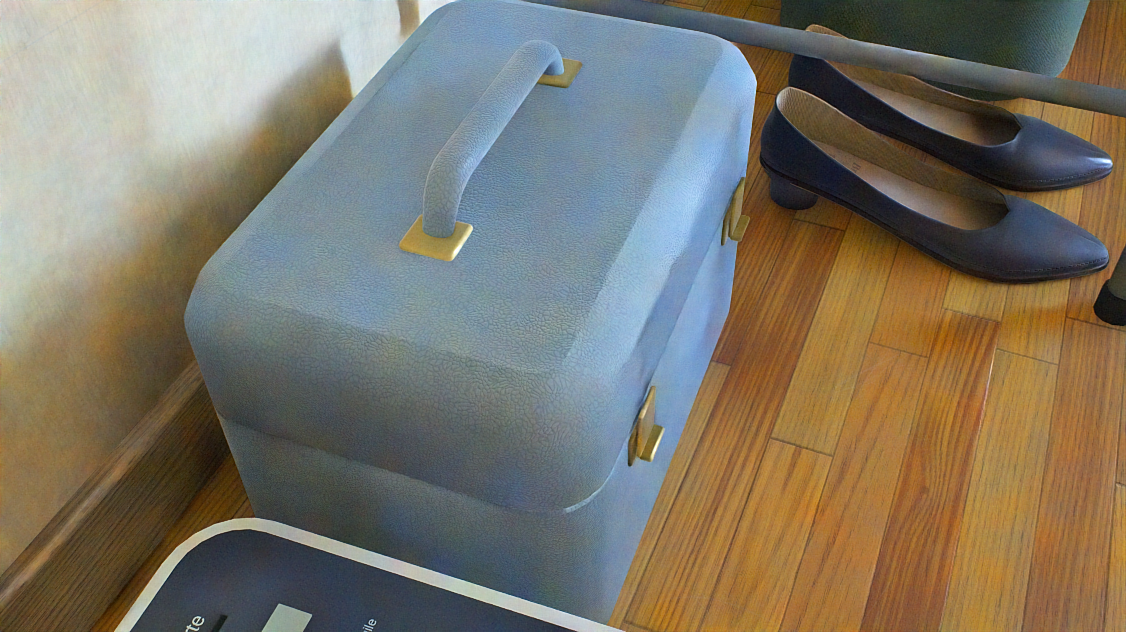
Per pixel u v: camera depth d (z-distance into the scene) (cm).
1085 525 63.6
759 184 86.9
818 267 79.9
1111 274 78.6
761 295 77.9
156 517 63.0
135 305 58.5
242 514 65.7
